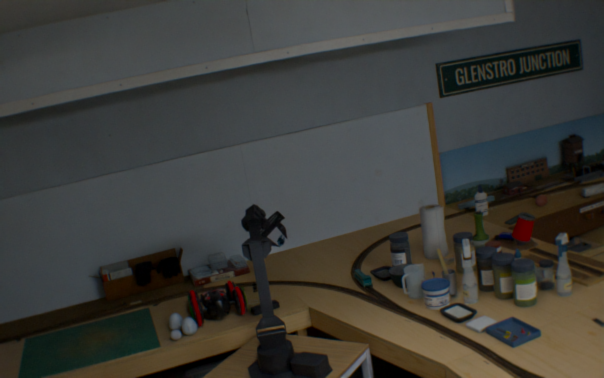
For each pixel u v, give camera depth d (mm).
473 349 2075
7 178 2912
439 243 2901
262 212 2612
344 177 3449
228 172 3239
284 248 3404
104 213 3070
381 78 3450
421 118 3543
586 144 3983
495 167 3772
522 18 3684
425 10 2603
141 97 3060
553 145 3892
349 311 2543
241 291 2651
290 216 3386
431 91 3561
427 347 2153
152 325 2710
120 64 2251
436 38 3519
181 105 3129
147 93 3066
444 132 3630
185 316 2759
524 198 3543
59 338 2714
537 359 1940
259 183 3301
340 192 3456
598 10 3867
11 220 2928
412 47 3480
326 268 3047
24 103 2151
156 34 2275
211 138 3205
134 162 3100
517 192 3660
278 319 2224
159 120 3106
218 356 3299
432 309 2423
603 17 3888
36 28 2134
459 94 3603
